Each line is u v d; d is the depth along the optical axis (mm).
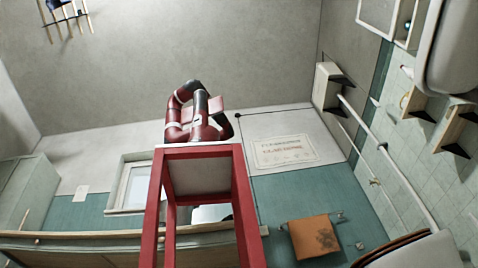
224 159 912
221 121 1588
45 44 2123
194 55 2585
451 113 899
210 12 2308
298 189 2137
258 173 2303
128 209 1969
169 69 2640
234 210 976
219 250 1287
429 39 686
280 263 1625
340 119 2426
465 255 938
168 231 876
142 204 2229
